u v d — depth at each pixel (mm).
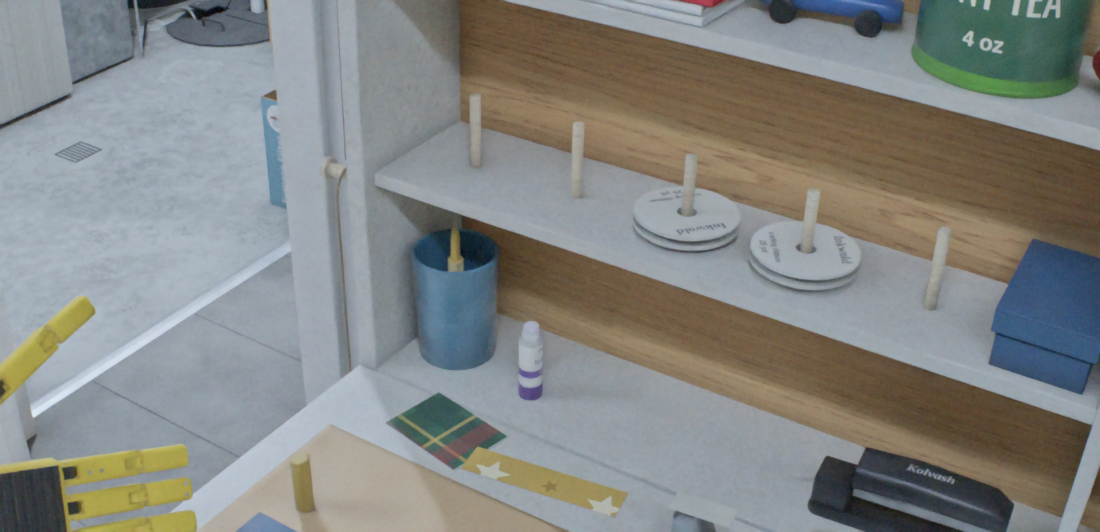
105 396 2486
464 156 1029
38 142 3478
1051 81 713
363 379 1072
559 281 1110
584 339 1124
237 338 2681
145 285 2849
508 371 1090
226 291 2839
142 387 2517
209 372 2571
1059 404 769
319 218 1237
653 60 961
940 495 882
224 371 2577
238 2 4476
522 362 1038
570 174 1007
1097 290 793
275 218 3137
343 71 953
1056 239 849
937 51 730
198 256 2967
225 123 3610
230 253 2984
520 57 1026
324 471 967
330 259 1255
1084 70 760
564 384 1076
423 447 997
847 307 851
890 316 842
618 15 818
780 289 865
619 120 1002
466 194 973
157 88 3820
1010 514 876
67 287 2829
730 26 797
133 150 3446
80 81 3860
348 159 992
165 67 3966
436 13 1011
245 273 2901
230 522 913
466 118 1085
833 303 854
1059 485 931
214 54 4067
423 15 996
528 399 1054
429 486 957
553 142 1046
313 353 1336
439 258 1102
